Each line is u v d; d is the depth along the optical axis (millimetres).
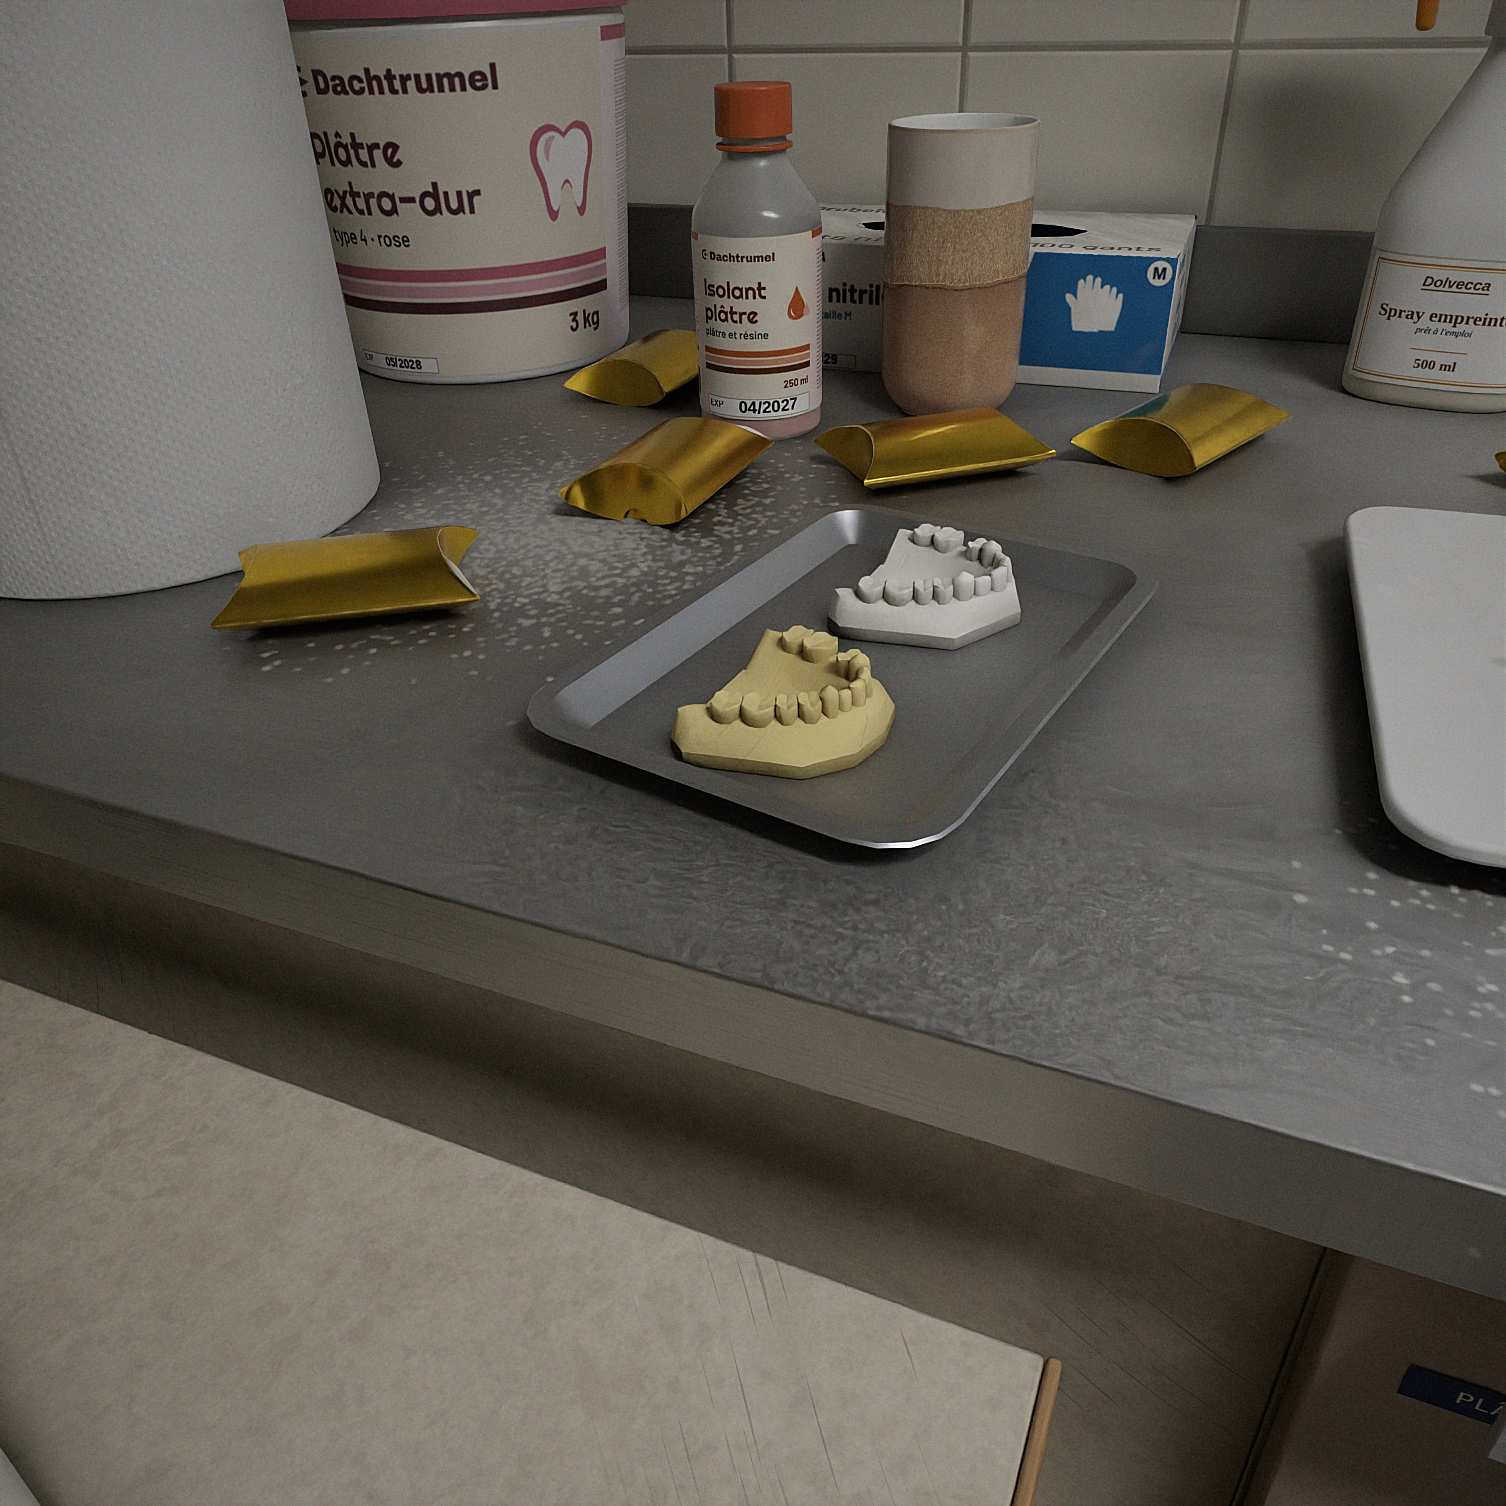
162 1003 482
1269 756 350
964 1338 311
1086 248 626
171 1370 310
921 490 533
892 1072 275
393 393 681
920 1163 349
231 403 454
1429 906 294
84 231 403
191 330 434
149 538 457
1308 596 435
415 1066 431
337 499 510
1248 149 680
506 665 410
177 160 412
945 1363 305
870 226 761
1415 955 280
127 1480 287
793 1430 292
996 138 535
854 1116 350
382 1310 322
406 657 417
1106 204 723
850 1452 288
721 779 327
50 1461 292
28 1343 317
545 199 647
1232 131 679
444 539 455
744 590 436
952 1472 283
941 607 405
